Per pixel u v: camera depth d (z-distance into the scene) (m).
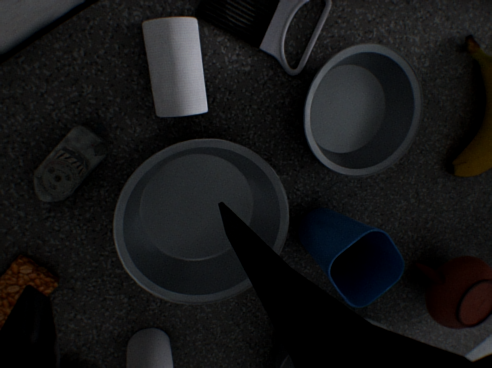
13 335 0.105
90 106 0.339
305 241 0.393
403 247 0.468
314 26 0.372
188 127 0.365
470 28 0.415
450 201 0.468
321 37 0.376
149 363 0.355
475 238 0.495
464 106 0.439
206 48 0.352
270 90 0.377
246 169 0.371
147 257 0.361
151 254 0.370
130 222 0.345
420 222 0.465
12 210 0.344
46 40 0.317
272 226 0.372
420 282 0.489
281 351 0.434
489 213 0.490
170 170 0.369
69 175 0.328
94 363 0.403
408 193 0.449
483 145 0.426
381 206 0.444
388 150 0.393
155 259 0.370
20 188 0.342
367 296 0.354
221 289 0.366
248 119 0.378
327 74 0.384
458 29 0.412
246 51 0.361
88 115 0.341
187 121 0.364
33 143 0.335
